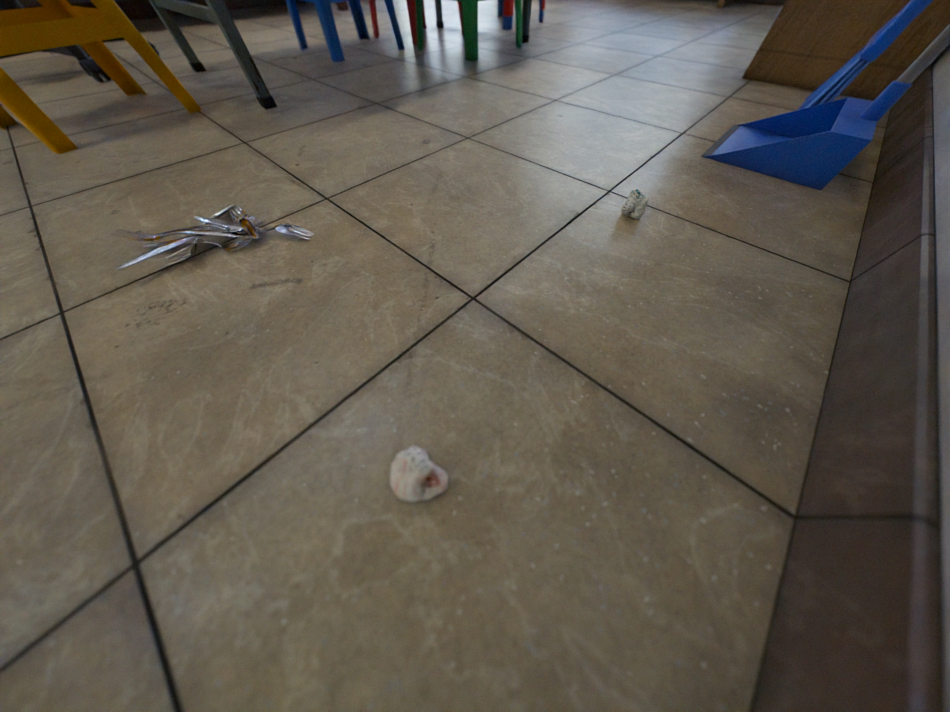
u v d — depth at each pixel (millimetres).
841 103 601
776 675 175
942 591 147
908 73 468
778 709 163
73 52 907
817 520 215
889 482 191
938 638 137
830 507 213
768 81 938
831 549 194
